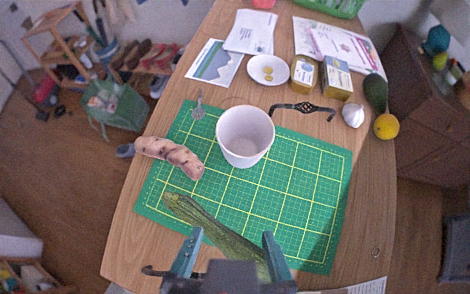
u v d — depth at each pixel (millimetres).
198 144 358
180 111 386
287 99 399
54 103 1427
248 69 403
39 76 1689
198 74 426
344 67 390
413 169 926
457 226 775
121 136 1316
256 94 403
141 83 1340
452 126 483
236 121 316
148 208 312
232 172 337
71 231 1029
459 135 493
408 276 833
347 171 333
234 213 310
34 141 1315
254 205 314
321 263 270
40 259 860
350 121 356
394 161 339
